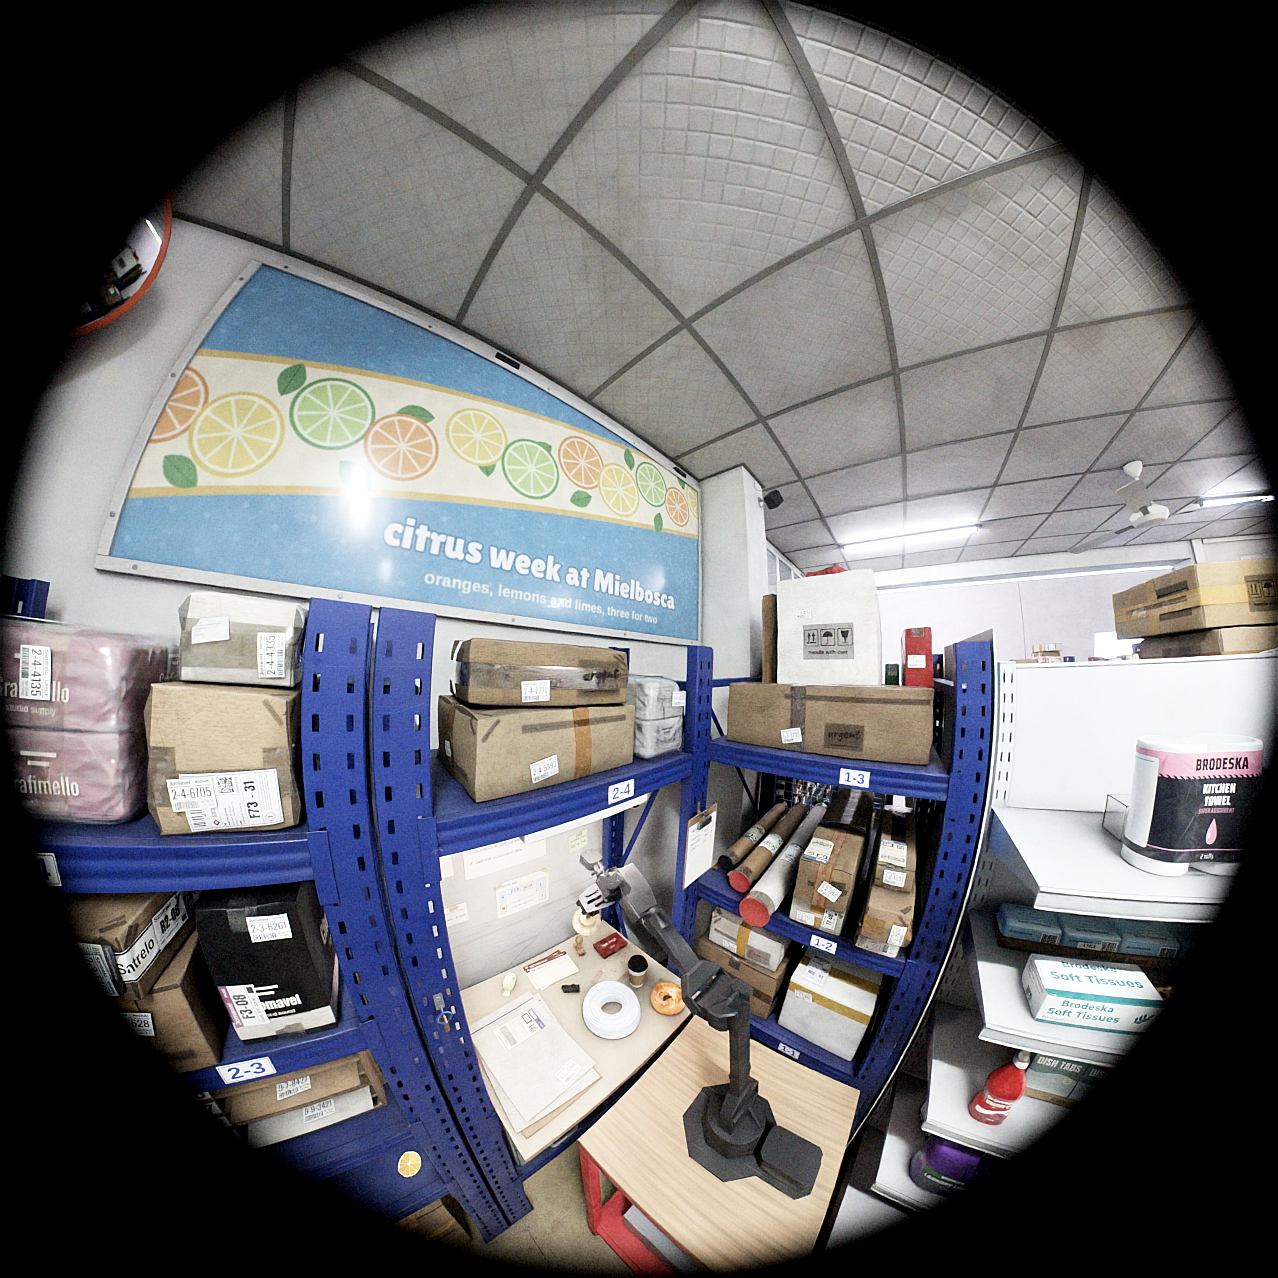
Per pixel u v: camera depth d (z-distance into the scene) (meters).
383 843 0.308
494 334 0.828
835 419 1.151
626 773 0.670
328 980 0.218
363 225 0.363
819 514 2.063
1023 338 0.473
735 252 0.555
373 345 0.585
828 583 1.022
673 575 1.559
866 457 1.360
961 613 2.631
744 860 0.948
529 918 0.873
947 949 0.393
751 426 1.294
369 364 0.589
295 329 0.421
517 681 0.546
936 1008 0.383
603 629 1.199
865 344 0.753
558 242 0.541
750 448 1.462
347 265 0.449
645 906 0.510
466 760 0.479
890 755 0.649
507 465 0.934
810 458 1.465
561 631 1.086
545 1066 0.399
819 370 0.916
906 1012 0.385
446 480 0.790
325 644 0.290
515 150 0.297
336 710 0.293
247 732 0.223
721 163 0.334
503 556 0.925
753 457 1.534
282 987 0.160
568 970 0.734
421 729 0.370
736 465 1.619
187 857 0.133
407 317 0.633
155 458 0.246
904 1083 0.324
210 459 0.342
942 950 0.394
